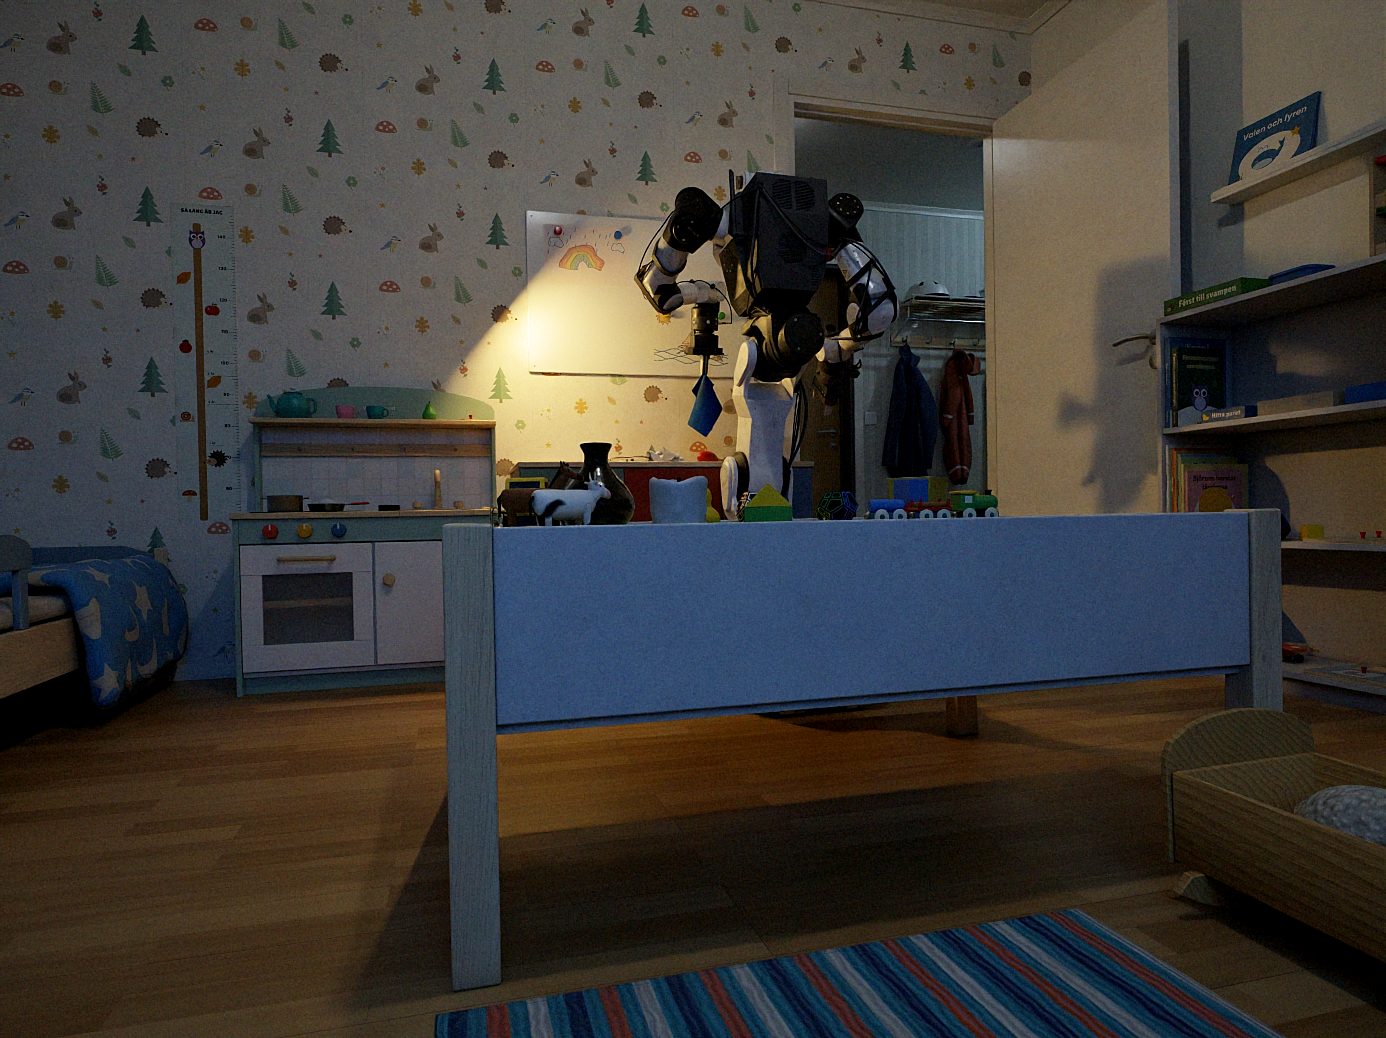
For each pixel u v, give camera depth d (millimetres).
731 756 1758
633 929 1026
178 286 2733
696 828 1355
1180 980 883
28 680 1829
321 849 1296
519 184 3018
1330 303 2358
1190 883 1023
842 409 5679
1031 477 3309
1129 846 1251
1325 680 2112
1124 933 994
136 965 963
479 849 900
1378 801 908
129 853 1294
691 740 1890
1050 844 1264
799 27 3298
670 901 1099
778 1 3274
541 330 3031
